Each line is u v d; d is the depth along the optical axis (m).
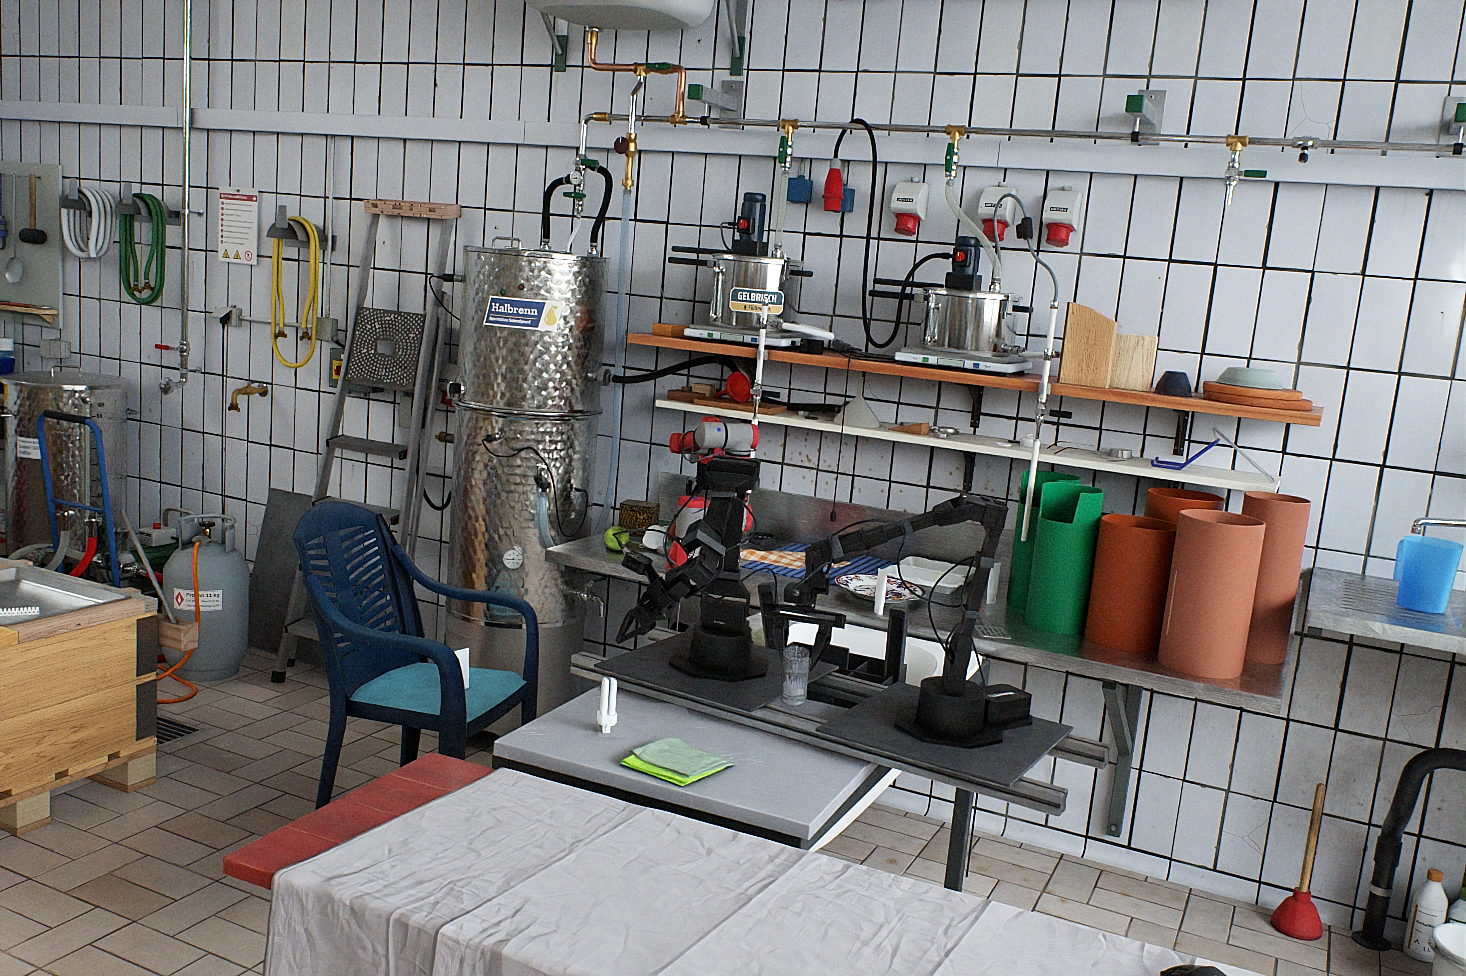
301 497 5.157
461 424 4.124
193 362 5.334
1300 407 3.306
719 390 4.255
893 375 4.029
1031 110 3.749
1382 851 3.478
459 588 3.924
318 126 4.822
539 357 3.999
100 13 5.324
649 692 2.627
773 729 2.482
